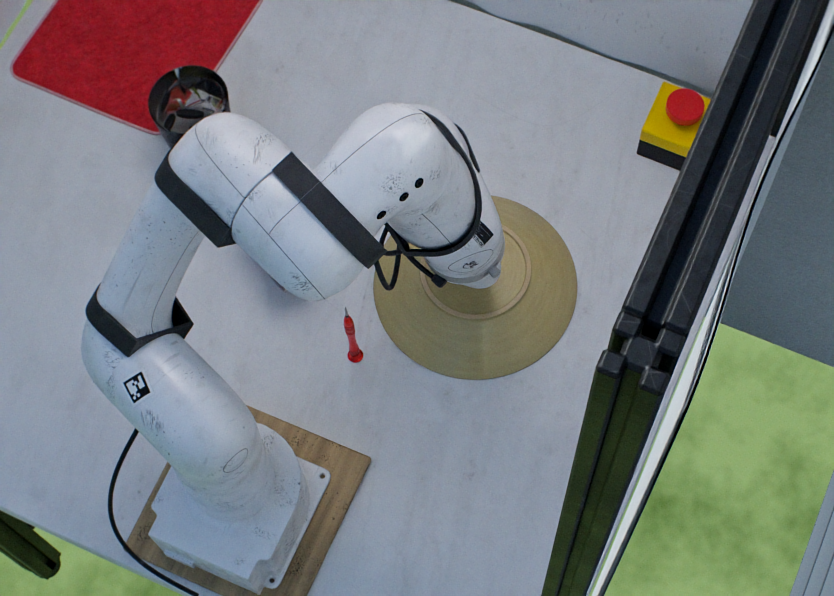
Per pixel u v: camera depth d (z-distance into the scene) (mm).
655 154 1518
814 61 502
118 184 1507
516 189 1517
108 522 1382
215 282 1471
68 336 1447
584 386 1444
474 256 1254
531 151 1533
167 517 1299
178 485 1310
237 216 1034
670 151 1502
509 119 1545
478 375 1439
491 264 1309
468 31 1583
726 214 407
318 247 1015
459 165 1109
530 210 1503
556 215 1508
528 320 1436
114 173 1511
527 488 1407
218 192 1037
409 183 1028
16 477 1395
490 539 1388
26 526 2034
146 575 1369
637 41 1533
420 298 1433
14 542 2012
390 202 1027
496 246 1271
